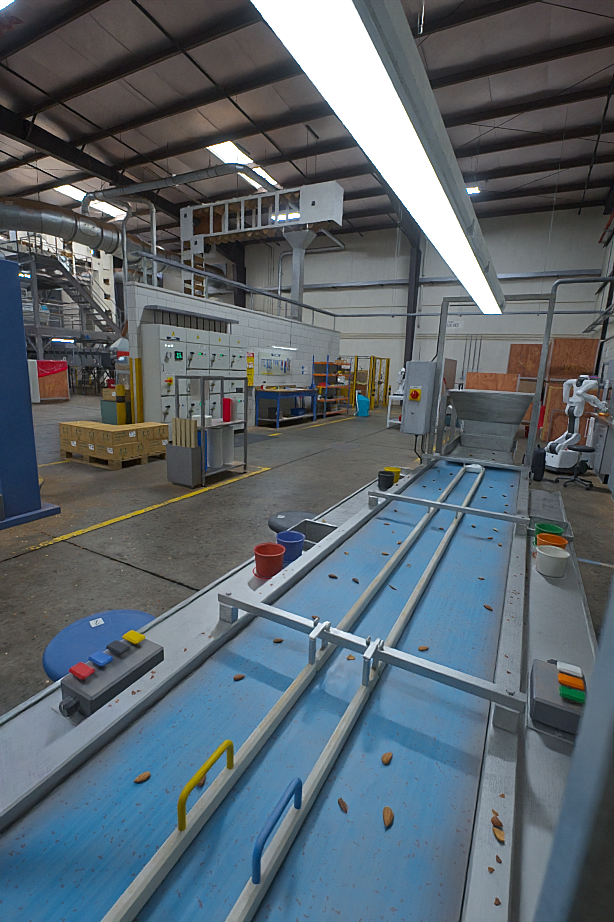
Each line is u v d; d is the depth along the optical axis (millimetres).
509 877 451
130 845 489
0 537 3363
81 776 568
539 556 1267
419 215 898
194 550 3296
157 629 924
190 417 7644
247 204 12773
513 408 2788
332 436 9238
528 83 9455
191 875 462
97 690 679
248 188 15686
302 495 4852
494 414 2882
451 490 2079
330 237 17432
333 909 438
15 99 11322
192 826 489
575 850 97
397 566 1238
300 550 1283
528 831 539
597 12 7574
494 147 11909
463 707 719
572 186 13663
